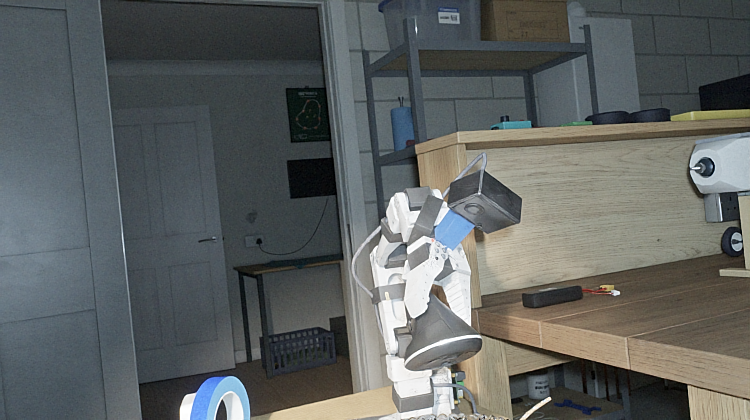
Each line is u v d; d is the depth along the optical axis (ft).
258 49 15.579
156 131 15.351
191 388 14.155
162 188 15.345
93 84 7.390
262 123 16.900
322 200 17.488
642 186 4.504
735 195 4.695
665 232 4.575
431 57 8.758
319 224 17.419
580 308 3.150
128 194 15.127
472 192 2.051
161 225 15.274
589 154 4.319
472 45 8.158
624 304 3.135
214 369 15.500
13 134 6.960
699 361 2.153
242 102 16.707
